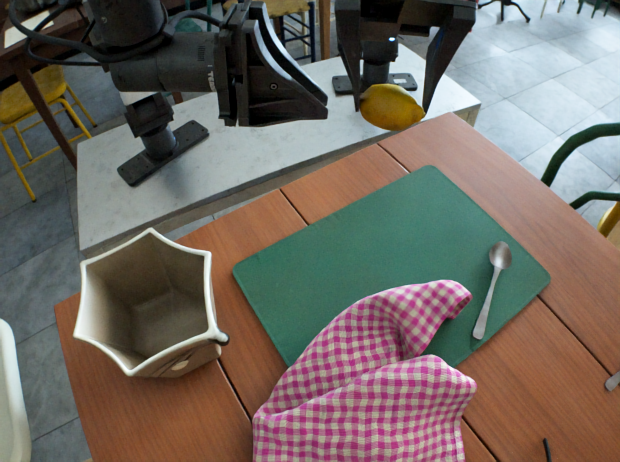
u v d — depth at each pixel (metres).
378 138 0.724
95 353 0.377
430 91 0.332
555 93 2.046
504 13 2.872
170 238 1.410
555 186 1.553
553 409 0.331
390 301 0.349
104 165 0.689
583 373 0.351
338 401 0.303
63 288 1.272
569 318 0.392
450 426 0.322
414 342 0.337
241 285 0.427
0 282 1.283
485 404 0.341
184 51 0.282
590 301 0.404
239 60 0.287
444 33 0.282
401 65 0.889
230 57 0.286
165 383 0.360
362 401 0.303
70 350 0.377
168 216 0.613
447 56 0.301
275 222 0.486
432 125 0.606
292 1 1.754
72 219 1.483
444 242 0.458
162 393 0.353
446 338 0.383
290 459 0.298
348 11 0.262
